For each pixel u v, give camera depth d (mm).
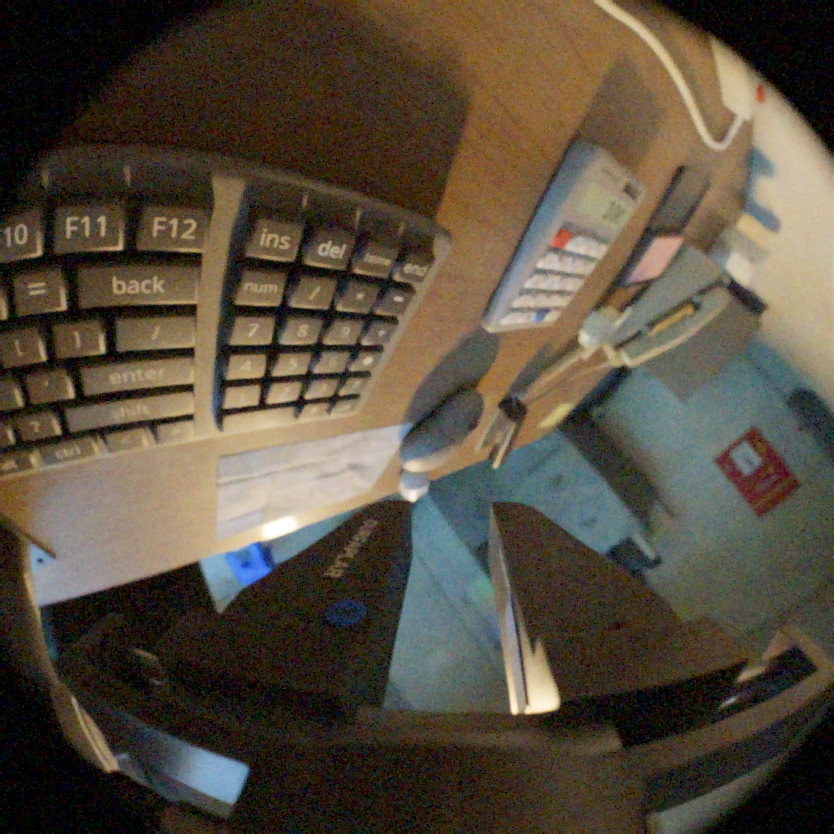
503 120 123
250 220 87
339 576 75
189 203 71
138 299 81
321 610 63
